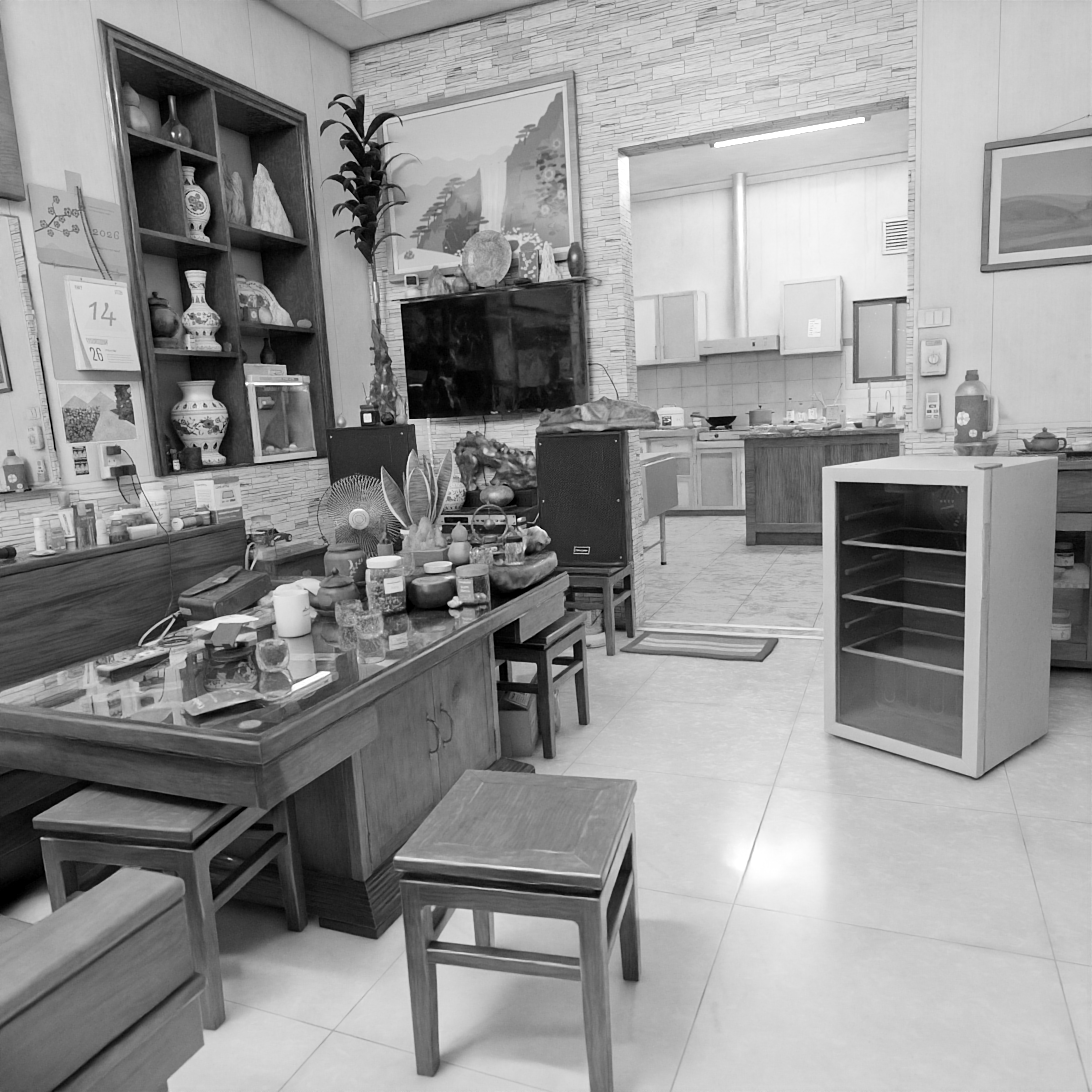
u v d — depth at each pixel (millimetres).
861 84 3355
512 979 1623
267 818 1931
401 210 4200
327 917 1812
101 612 2666
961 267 3328
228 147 3816
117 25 2961
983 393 3233
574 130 3787
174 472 3206
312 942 1773
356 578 2600
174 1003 1058
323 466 4030
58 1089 923
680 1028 1472
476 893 1312
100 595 2662
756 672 3360
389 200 4204
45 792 1937
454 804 1503
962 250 3317
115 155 2948
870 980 1565
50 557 2503
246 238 3692
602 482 3629
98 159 2897
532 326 3958
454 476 4080
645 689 3232
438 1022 1405
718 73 3550
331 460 3926
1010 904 1771
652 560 5890
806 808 2231
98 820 1518
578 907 1270
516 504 4044
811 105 3435
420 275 4198
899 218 7442
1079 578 3067
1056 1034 1411
